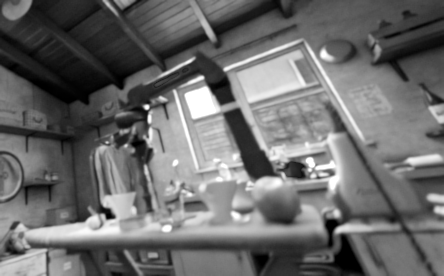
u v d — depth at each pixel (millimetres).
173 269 1912
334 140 433
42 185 2863
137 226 613
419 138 1549
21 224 2316
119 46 2707
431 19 1492
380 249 1198
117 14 2212
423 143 1535
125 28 2312
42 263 2082
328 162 1785
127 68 3020
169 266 1946
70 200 3112
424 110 1564
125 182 2570
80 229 810
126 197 784
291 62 4853
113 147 2598
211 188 557
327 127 2946
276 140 3250
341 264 1486
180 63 2732
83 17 2406
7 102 2601
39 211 2709
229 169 2175
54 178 2867
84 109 3515
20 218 2509
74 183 3272
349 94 1802
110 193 2303
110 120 3064
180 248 498
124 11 2329
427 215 364
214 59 2500
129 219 634
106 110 2975
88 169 3197
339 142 427
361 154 381
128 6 2323
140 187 2672
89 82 3286
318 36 2004
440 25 1463
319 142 1849
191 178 2360
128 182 2587
